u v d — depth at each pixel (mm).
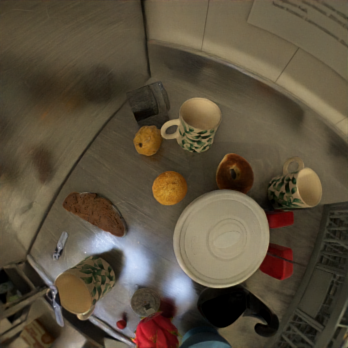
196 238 182
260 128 361
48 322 592
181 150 340
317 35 118
